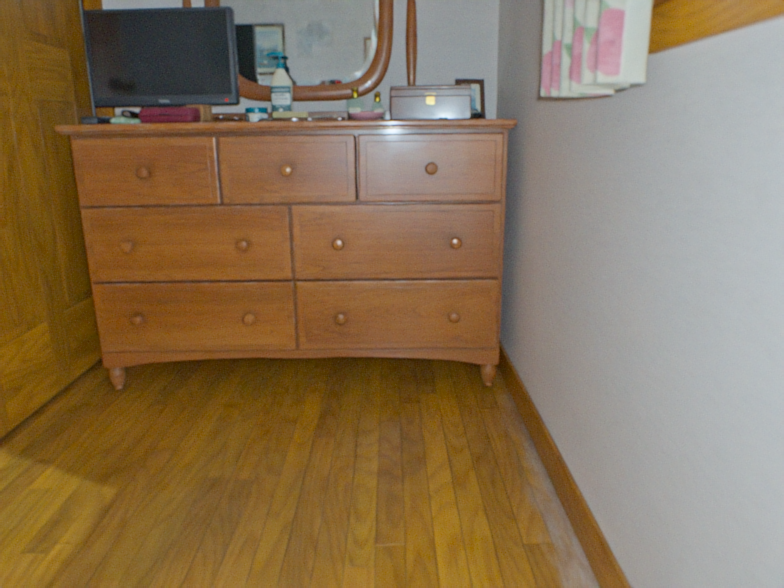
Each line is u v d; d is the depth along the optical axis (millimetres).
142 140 1571
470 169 1591
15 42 1561
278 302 1691
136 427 1571
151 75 1711
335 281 1679
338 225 1631
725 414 636
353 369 1948
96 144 1573
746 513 597
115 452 1446
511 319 1781
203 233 1636
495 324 1713
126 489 1293
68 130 1546
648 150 822
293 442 1489
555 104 1280
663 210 779
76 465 1388
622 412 926
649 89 815
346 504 1236
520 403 1613
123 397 1753
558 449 1283
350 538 1131
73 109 1867
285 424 1582
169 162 1584
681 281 733
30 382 1622
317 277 1674
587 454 1095
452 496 1260
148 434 1533
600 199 1015
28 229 1627
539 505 1224
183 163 1585
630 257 890
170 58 1698
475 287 1680
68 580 1023
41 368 1676
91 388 1817
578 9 764
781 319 542
